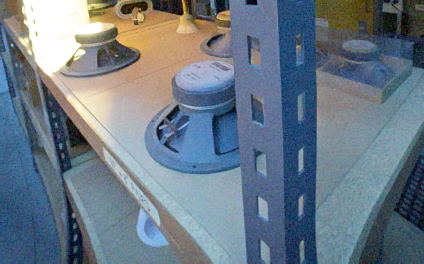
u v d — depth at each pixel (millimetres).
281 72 165
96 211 788
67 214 942
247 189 205
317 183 349
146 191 366
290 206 186
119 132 483
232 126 444
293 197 187
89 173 932
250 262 219
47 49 951
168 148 434
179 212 327
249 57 182
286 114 172
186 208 328
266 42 168
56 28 1084
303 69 181
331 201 326
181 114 441
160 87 633
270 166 184
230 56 762
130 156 428
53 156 1028
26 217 1423
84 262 1080
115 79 690
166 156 408
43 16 1047
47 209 1436
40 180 1615
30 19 853
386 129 442
